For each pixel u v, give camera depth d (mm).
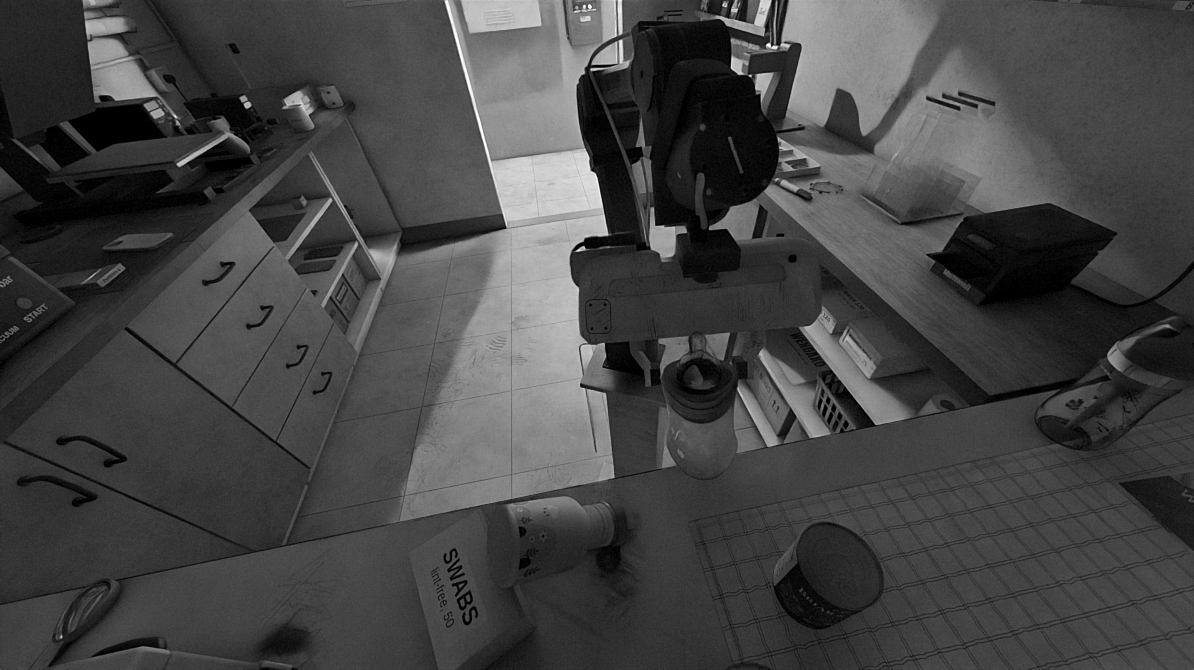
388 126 2253
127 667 257
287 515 1284
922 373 926
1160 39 616
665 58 262
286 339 1413
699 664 370
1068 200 756
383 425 1659
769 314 314
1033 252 609
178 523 954
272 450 1268
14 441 708
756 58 1273
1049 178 778
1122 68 660
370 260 2174
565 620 401
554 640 390
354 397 1780
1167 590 386
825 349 999
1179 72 603
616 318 323
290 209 1836
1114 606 380
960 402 863
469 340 2000
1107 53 674
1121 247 696
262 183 1357
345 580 442
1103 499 449
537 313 2117
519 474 1459
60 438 767
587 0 3007
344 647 398
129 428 887
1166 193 635
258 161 1463
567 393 1715
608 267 313
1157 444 490
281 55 1962
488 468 1485
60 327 823
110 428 852
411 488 1449
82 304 880
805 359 1292
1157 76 625
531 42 3222
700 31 264
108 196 1349
